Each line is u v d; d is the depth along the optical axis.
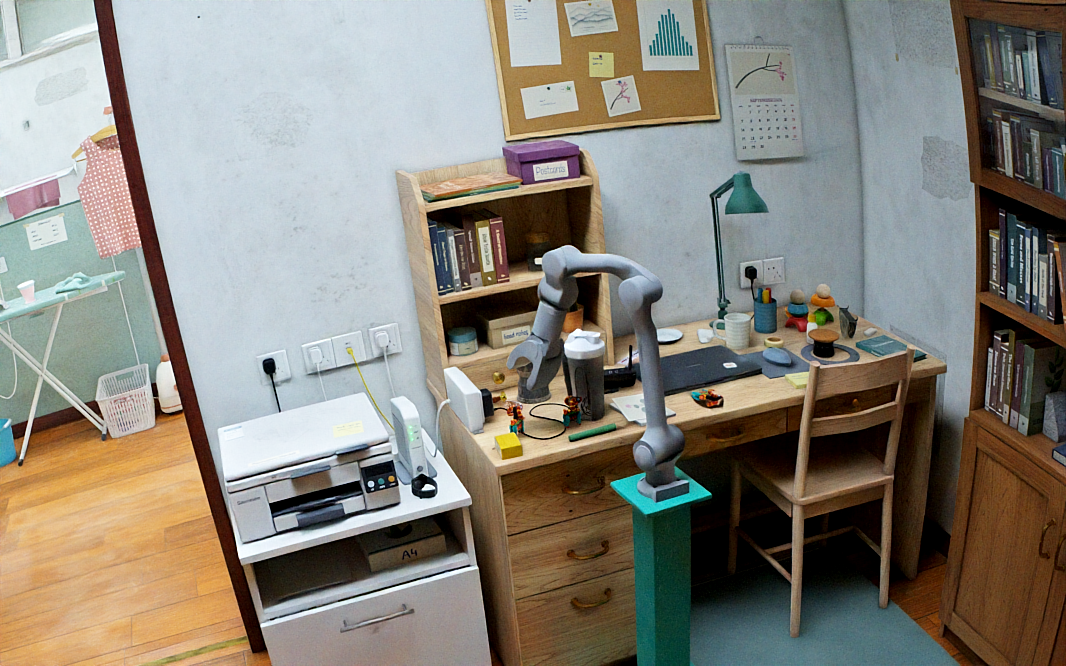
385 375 2.771
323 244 2.527
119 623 3.373
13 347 4.544
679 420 2.355
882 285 2.922
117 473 4.463
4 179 4.387
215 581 3.512
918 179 2.521
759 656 2.734
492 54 2.357
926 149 2.418
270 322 2.600
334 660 2.636
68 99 4.270
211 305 2.530
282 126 2.328
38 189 4.231
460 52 2.335
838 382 2.329
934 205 2.497
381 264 2.599
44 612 3.514
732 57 2.487
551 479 2.372
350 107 2.347
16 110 4.208
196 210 2.384
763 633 2.816
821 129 2.685
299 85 2.280
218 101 2.246
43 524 4.144
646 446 2.076
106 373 5.110
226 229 2.434
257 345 2.624
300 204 2.453
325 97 2.316
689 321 2.932
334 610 2.556
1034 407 2.065
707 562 3.170
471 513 2.760
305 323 2.629
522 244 2.655
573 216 2.611
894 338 2.670
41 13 5.995
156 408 5.097
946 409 2.793
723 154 2.665
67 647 3.294
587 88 2.463
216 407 2.682
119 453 4.663
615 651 2.710
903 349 2.558
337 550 2.720
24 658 3.275
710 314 2.938
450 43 2.315
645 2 2.351
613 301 2.834
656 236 2.757
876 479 2.589
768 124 2.627
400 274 2.628
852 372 2.317
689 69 2.491
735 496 2.924
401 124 2.406
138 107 2.194
